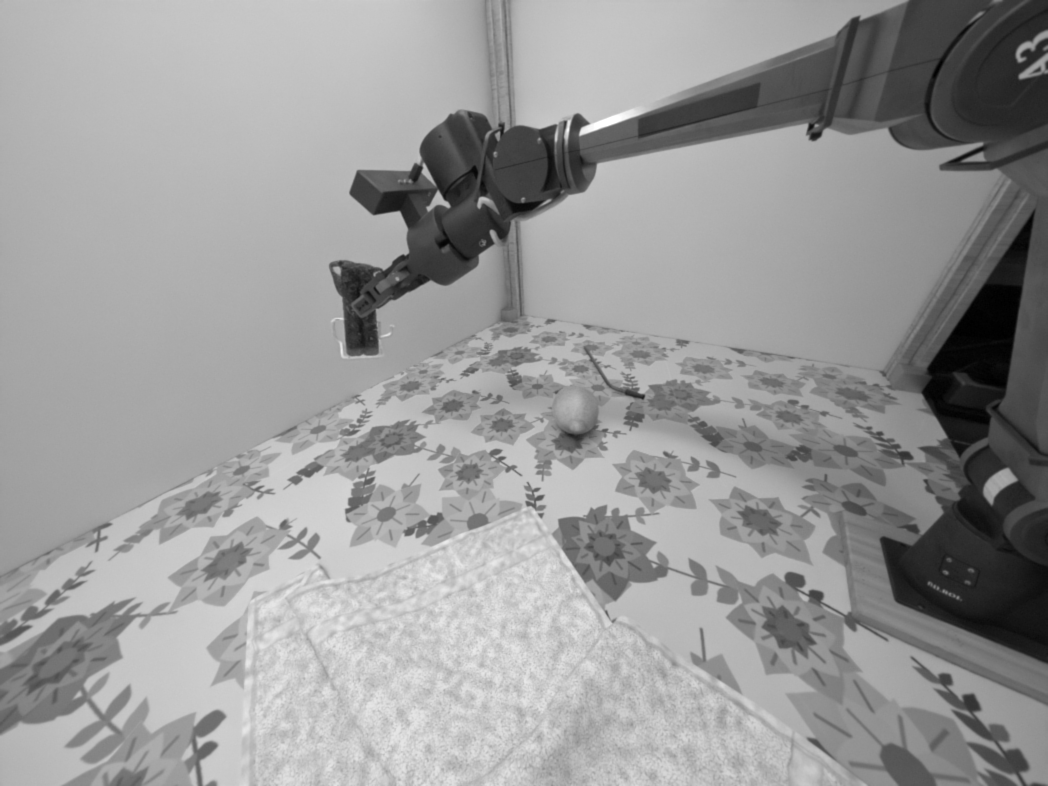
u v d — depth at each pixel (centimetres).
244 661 30.1
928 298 57.8
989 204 49.7
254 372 54.4
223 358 50.6
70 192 36.0
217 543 41.0
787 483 43.8
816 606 31.2
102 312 39.9
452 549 37.9
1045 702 24.6
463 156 32.0
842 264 62.4
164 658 30.7
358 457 53.3
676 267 78.0
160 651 31.2
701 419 56.5
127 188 39.0
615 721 24.5
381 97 59.3
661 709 25.4
